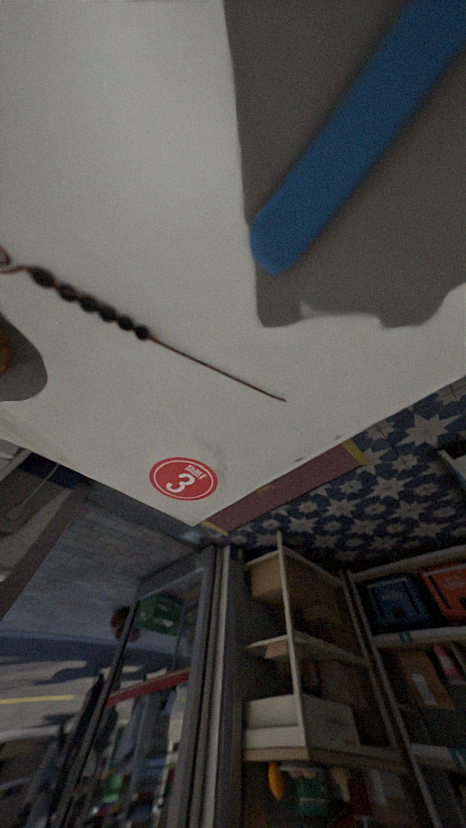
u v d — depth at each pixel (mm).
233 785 1106
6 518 998
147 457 195
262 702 1230
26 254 114
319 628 1826
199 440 184
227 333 135
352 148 90
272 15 83
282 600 1638
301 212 99
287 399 162
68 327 132
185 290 122
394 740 1471
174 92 89
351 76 88
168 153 96
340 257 114
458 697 1671
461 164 100
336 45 86
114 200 103
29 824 3597
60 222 107
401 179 101
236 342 138
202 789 1144
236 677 1296
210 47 85
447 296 126
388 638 1691
